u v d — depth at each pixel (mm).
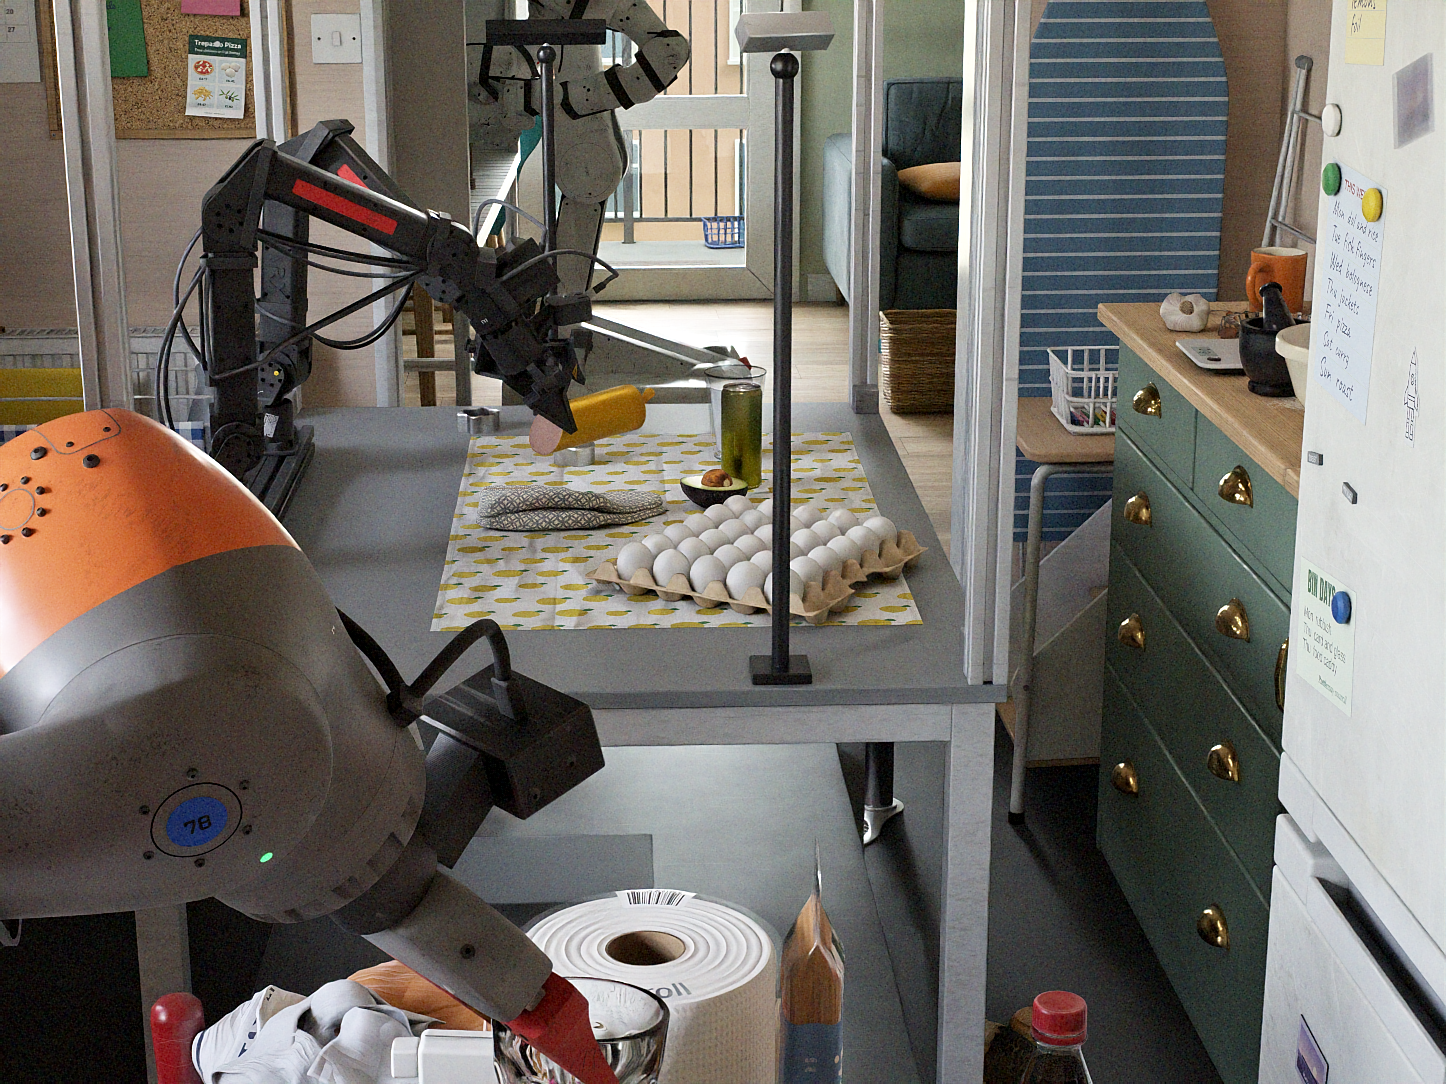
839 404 3605
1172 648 3390
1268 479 2905
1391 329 1861
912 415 6865
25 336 4209
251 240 2663
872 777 4054
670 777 3606
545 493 2950
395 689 922
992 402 2342
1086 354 4117
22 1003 3412
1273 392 3068
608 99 5300
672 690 2402
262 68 3407
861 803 3748
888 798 4067
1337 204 1984
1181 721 3346
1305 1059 2110
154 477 834
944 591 2714
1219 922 3136
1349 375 1962
